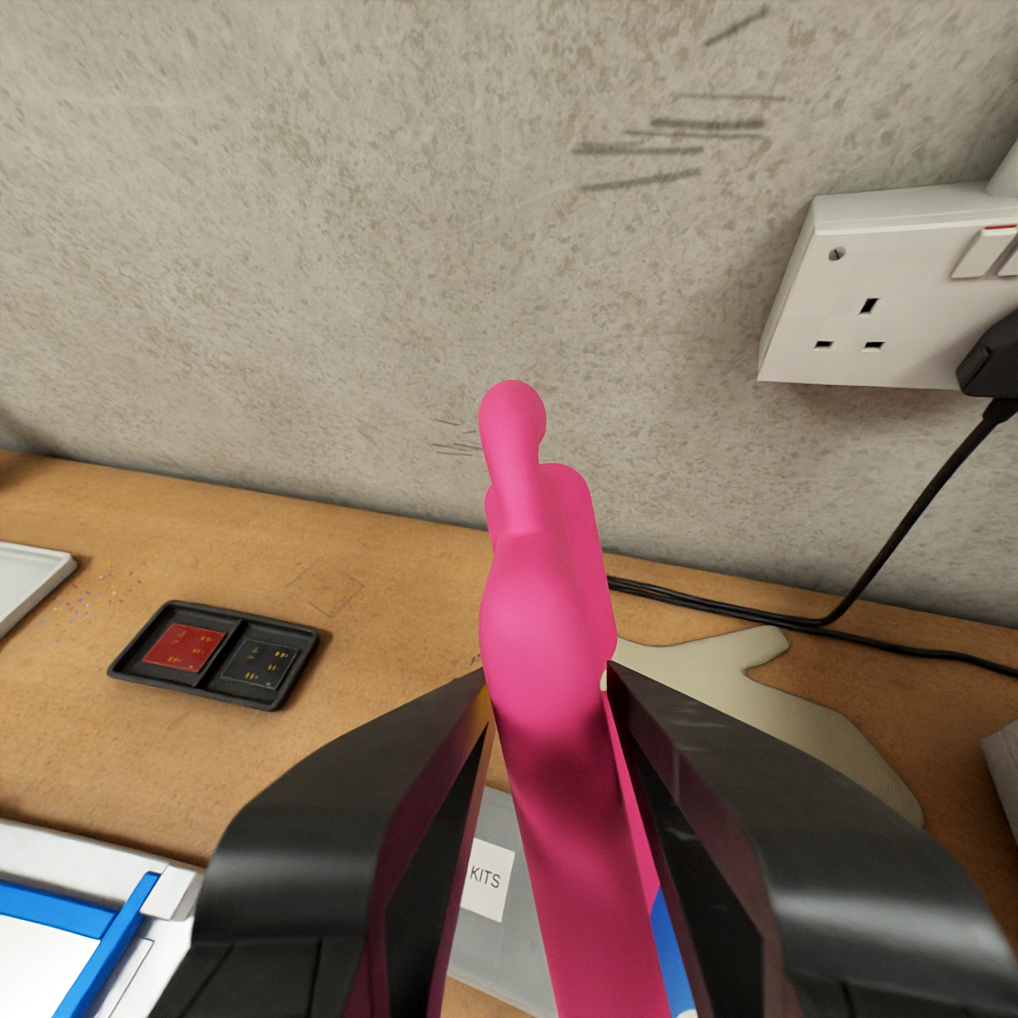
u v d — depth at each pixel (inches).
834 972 2.28
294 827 2.60
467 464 21.11
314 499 26.56
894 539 15.22
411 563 22.91
